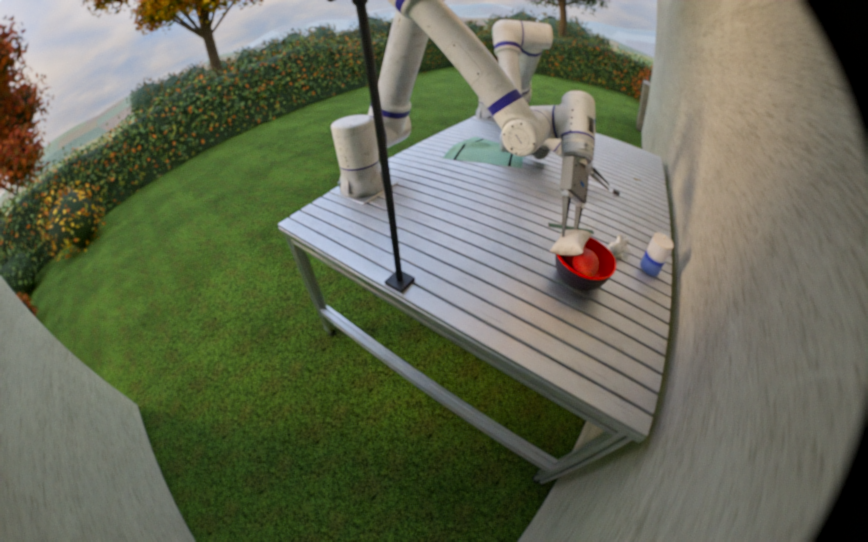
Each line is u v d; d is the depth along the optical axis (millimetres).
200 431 1236
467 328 663
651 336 537
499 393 1223
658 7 1771
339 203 1153
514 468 972
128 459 876
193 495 989
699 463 215
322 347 1544
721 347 300
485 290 735
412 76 897
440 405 1234
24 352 575
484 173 1188
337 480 1047
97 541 369
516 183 1105
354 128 961
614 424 442
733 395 211
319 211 1125
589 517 449
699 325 426
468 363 1360
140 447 1046
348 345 1533
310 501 986
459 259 829
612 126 3733
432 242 910
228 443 1189
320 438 1190
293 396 1354
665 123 1451
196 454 1144
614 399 466
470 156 1324
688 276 586
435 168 1266
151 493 840
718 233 433
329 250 939
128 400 1266
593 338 578
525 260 789
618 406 453
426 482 1001
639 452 436
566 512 590
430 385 1082
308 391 1366
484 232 901
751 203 275
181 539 748
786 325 129
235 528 891
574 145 617
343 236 983
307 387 1383
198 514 923
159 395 1399
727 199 398
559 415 1084
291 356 1525
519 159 1260
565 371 540
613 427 448
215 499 984
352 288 1826
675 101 1128
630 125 3842
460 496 937
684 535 145
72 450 566
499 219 946
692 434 277
